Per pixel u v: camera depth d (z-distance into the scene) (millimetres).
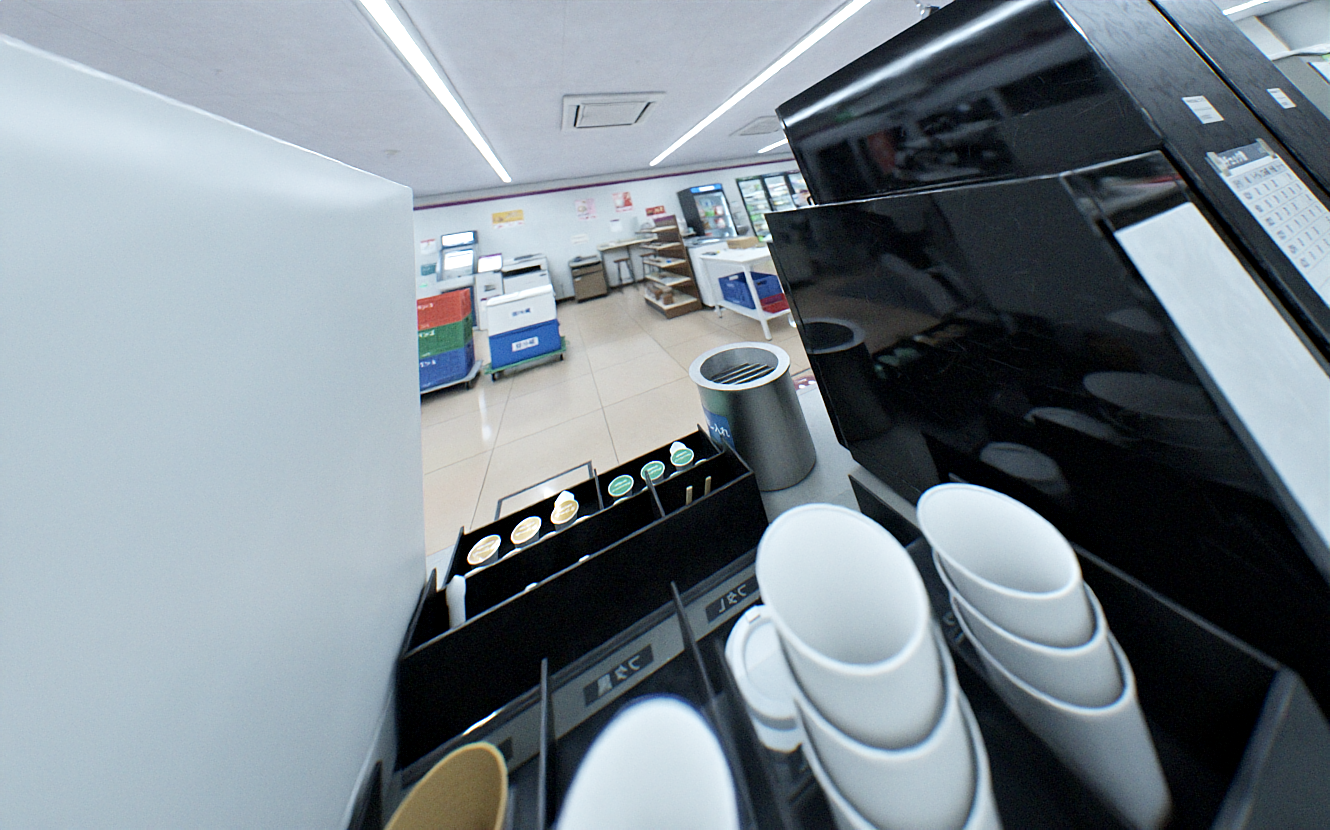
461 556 419
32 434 115
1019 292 272
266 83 1833
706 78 2860
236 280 196
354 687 233
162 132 170
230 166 205
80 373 128
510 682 288
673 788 149
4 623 104
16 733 103
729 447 451
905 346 372
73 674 115
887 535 188
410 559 325
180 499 153
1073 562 185
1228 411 197
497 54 1956
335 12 1434
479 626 294
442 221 5534
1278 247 304
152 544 141
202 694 149
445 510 1413
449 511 1403
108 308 139
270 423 203
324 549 227
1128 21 425
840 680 141
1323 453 209
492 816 208
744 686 248
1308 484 194
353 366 288
